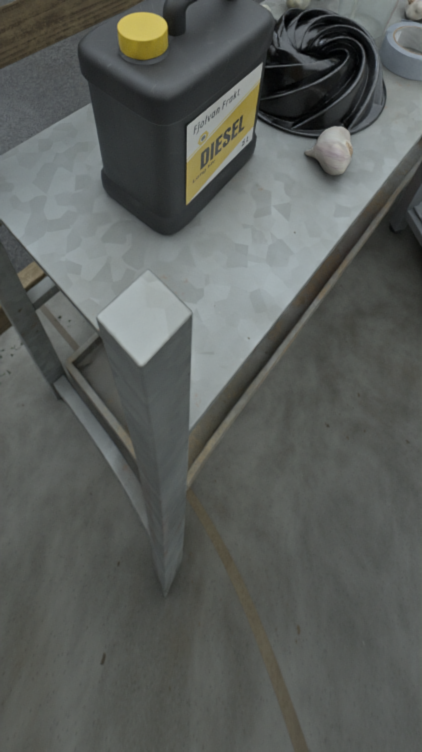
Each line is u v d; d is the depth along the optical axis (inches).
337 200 24.52
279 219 23.39
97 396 37.55
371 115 28.99
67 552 36.74
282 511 38.47
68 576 36.23
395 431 42.71
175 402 12.44
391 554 38.07
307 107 27.25
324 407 43.48
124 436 35.90
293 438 41.59
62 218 22.43
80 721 34.11
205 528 37.53
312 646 35.58
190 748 33.87
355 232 52.04
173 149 18.36
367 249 55.56
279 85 27.46
